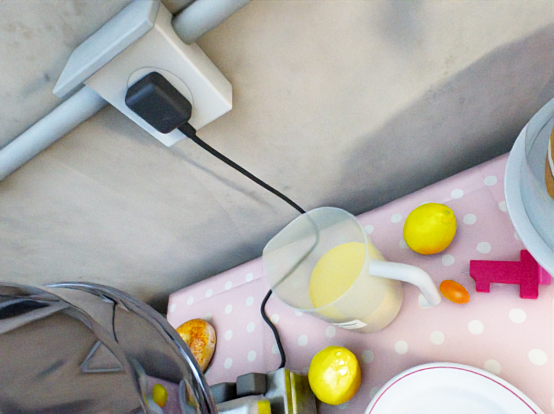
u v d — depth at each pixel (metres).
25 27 0.244
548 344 0.318
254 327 0.486
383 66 0.322
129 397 0.059
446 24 0.297
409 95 0.356
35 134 0.297
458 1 0.282
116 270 0.557
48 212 0.412
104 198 0.408
